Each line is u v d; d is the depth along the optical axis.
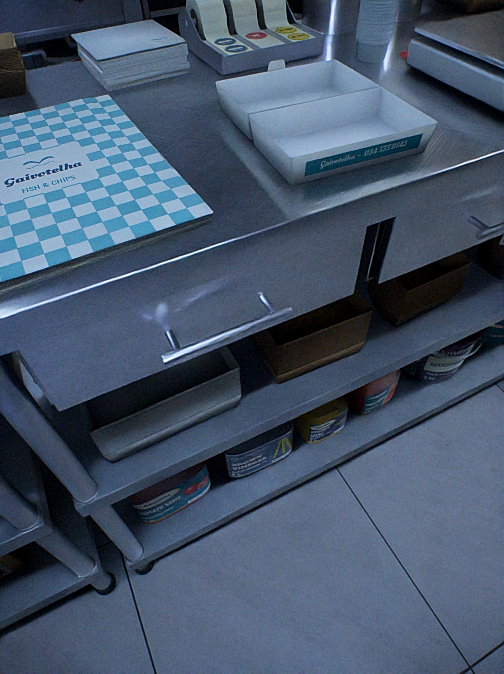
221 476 1.121
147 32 0.776
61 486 1.060
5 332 0.410
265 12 0.826
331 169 0.528
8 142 0.591
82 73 0.792
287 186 0.524
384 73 0.748
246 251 0.479
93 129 0.608
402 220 0.595
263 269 0.536
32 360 0.469
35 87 0.755
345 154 0.519
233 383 0.775
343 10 0.860
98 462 0.775
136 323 0.501
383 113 0.622
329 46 0.847
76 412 0.843
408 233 0.621
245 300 0.559
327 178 0.533
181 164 0.566
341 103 0.607
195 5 0.788
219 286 0.522
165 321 0.520
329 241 0.556
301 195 0.510
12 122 0.632
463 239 0.697
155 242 0.461
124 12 2.428
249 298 0.560
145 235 0.450
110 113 0.643
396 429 1.201
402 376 1.305
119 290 0.437
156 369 0.571
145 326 0.511
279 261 0.539
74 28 2.251
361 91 0.608
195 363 0.807
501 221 0.713
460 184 0.570
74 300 0.420
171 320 0.523
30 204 0.490
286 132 0.602
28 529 0.699
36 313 0.411
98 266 0.438
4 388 0.489
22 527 0.694
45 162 0.552
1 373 0.478
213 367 0.800
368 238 0.642
